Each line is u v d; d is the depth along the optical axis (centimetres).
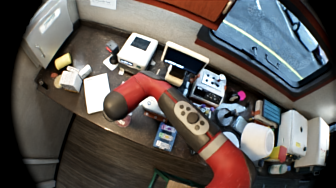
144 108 82.1
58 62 71.5
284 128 95.2
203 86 89.0
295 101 96.7
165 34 87.6
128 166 150.1
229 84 105.6
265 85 97.2
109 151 150.0
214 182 30.7
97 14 81.9
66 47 83.1
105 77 82.4
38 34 44.7
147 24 83.4
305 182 204.4
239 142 92.8
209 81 90.5
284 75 89.0
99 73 84.3
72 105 73.8
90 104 75.2
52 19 50.1
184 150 82.7
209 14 32.2
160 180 153.4
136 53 78.1
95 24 89.1
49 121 95.9
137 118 82.1
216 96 90.3
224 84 93.6
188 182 159.7
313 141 84.5
